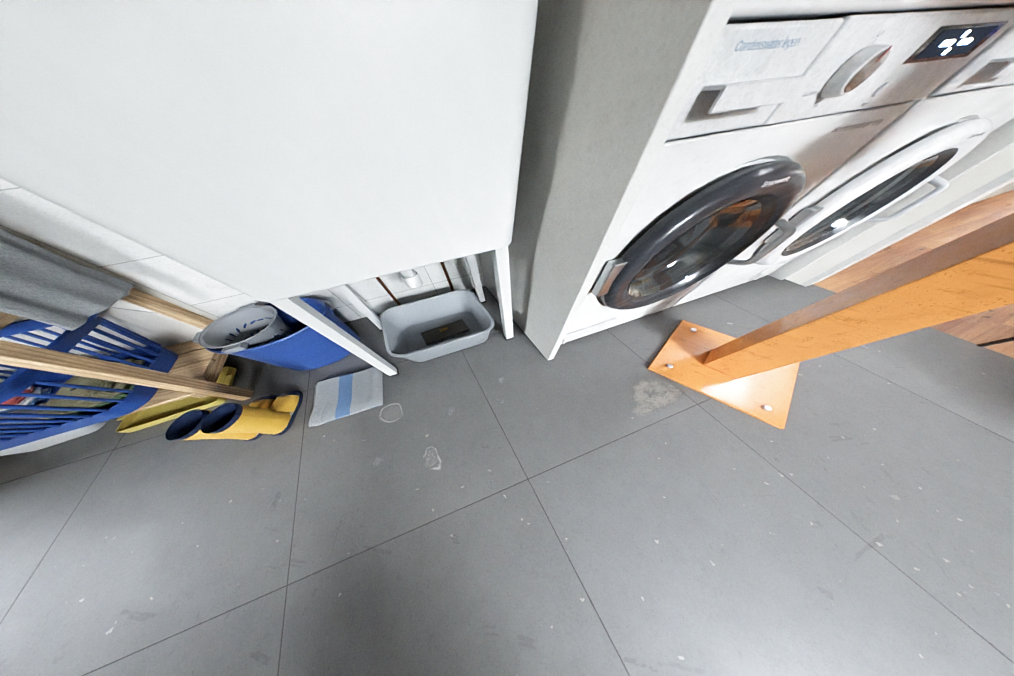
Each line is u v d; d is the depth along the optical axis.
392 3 0.176
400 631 0.427
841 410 0.640
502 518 0.529
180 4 0.150
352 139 0.237
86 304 0.483
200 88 0.180
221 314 0.805
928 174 0.583
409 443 0.660
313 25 0.173
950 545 0.452
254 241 0.291
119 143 0.190
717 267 0.616
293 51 0.180
